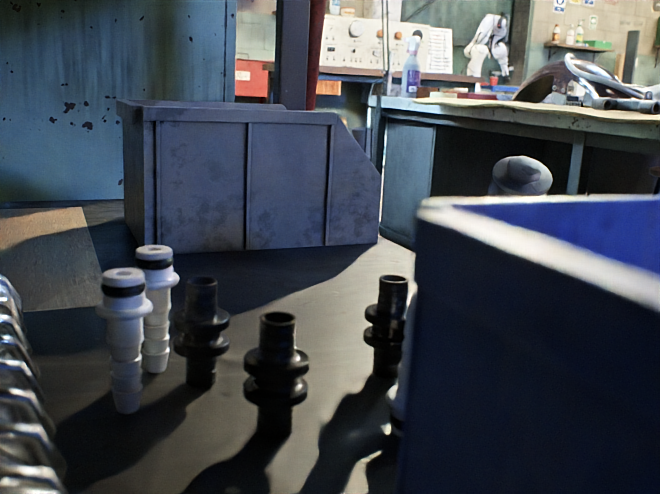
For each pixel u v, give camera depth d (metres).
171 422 0.296
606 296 0.089
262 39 5.355
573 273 0.095
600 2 6.686
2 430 0.193
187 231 0.577
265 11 5.307
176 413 0.305
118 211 0.745
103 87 0.920
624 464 0.098
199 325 0.317
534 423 0.116
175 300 0.459
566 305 0.097
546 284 0.100
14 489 0.164
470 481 0.135
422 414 0.152
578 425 0.106
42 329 0.393
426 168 2.552
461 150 2.556
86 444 0.274
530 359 0.117
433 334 0.146
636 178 2.591
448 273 0.125
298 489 0.252
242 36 5.281
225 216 0.588
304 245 0.628
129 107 0.554
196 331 0.317
